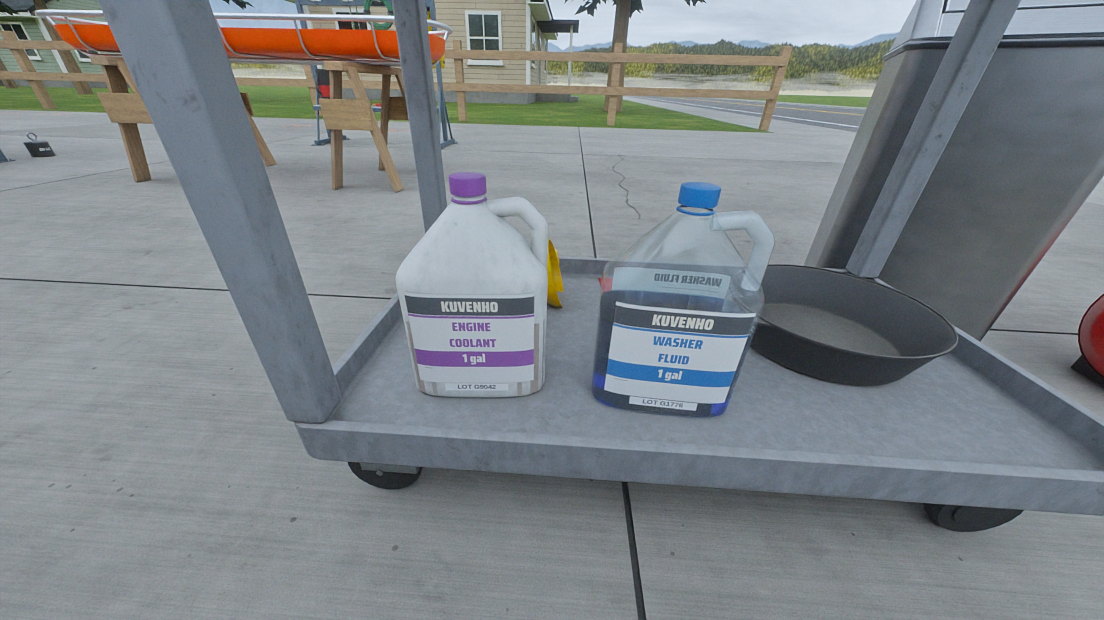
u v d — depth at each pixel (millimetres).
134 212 1768
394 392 551
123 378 794
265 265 343
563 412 524
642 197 2229
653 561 508
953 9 723
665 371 481
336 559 502
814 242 1186
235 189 308
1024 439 501
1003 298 821
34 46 6485
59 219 1659
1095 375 855
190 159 295
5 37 6471
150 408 723
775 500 588
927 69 737
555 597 470
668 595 474
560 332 695
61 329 942
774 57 5897
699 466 430
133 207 1835
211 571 486
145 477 598
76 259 1302
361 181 2428
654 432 497
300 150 3461
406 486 579
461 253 441
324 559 501
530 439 432
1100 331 801
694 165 3232
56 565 488
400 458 457
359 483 598
